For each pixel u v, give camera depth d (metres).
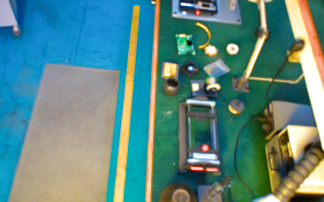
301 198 1.110
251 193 1.115
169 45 1.414
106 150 1.934
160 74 1.325
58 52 2.262
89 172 1.849
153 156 1.135
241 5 1.621
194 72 1.356
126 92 2.170
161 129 1.194
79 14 2.476
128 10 2.573
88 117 2.029
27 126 1.945
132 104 2.129
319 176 0.961
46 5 2.476
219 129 1.230
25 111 1.994
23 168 1.808
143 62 2.323
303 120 1.188
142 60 2.331
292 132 1.028
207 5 1.500
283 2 1.681
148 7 2.624
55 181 1.796
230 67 1.398
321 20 0.972
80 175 1.833
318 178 0.957
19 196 1.729
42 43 2.283
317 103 0.885
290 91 1.376
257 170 1.163
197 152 1.089
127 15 2.543
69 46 2.303
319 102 0.876
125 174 1.877
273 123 1.169
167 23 1.482
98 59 2.280
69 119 2.005
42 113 1.999
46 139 1.916
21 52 2.218
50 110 2.017
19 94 2.049
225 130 1.231
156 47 1.398
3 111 1.973
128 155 1.941
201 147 1.103
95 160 1.891
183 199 0.956
